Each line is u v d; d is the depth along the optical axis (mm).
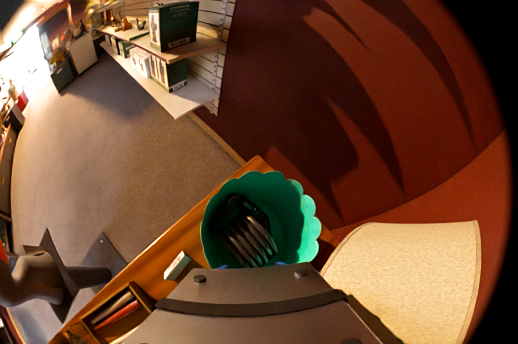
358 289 90
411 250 68
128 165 1140
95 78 1472
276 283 63
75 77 1479
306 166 800
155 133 1269
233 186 289
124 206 1034
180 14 376
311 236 270
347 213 745
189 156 1242
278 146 867
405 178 376
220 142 1282
